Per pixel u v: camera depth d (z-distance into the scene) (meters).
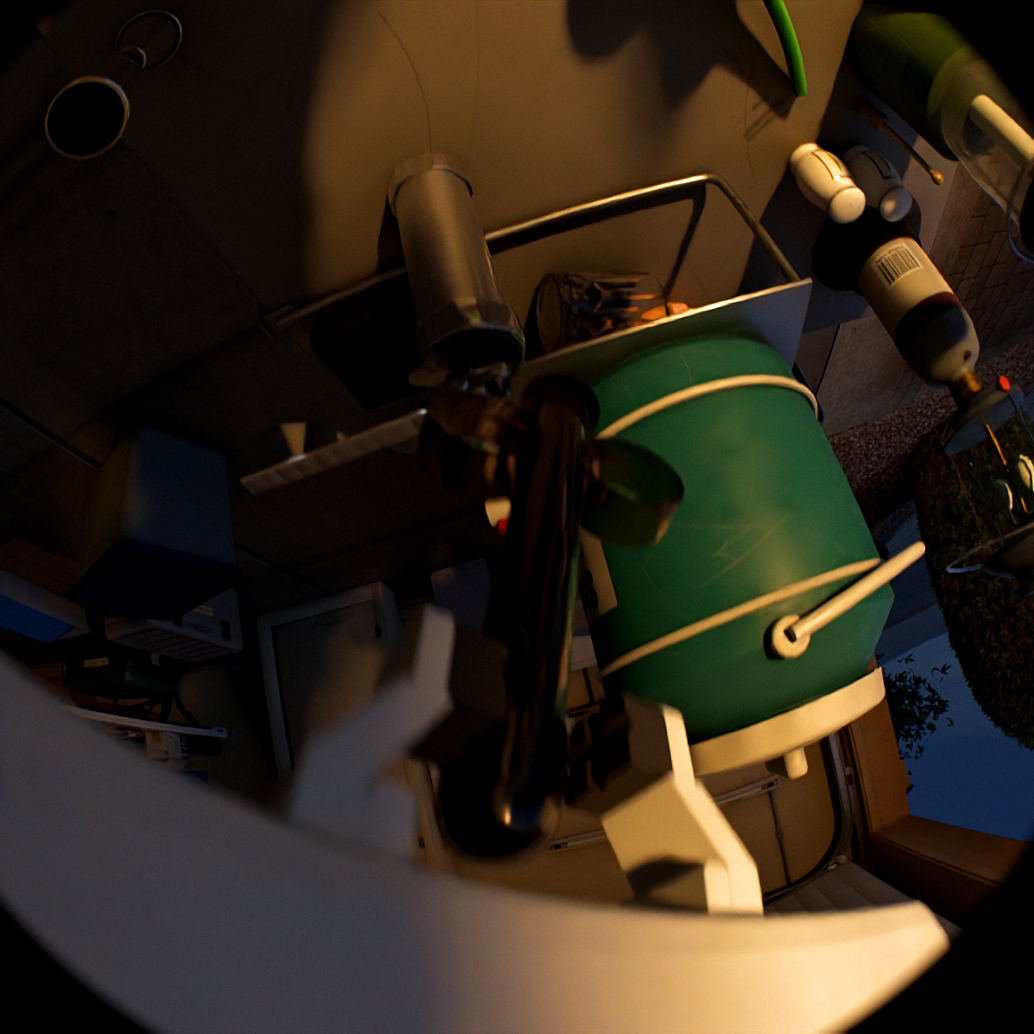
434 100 0.345
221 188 0.362
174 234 1.113
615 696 0.099
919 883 1.422
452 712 0.079
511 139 0.388
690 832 0.080
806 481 0.343
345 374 0.561
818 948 0.055
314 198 0.397
